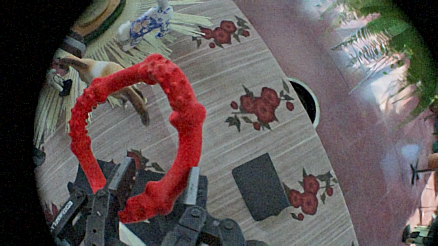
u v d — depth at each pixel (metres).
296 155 0.389
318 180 0.392
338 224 0.390
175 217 0.331
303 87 0.685
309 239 0.376
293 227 0.372
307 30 1.367
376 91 1.441
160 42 0.366
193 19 0.385
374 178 1.320
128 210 0.115
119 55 0.344
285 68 1.269
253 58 0.397
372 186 1.308
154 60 0.129
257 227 0.360
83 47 0.088
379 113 1.412
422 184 1.502
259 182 0.354
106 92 0.141
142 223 0.318
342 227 0.390
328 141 1.263
